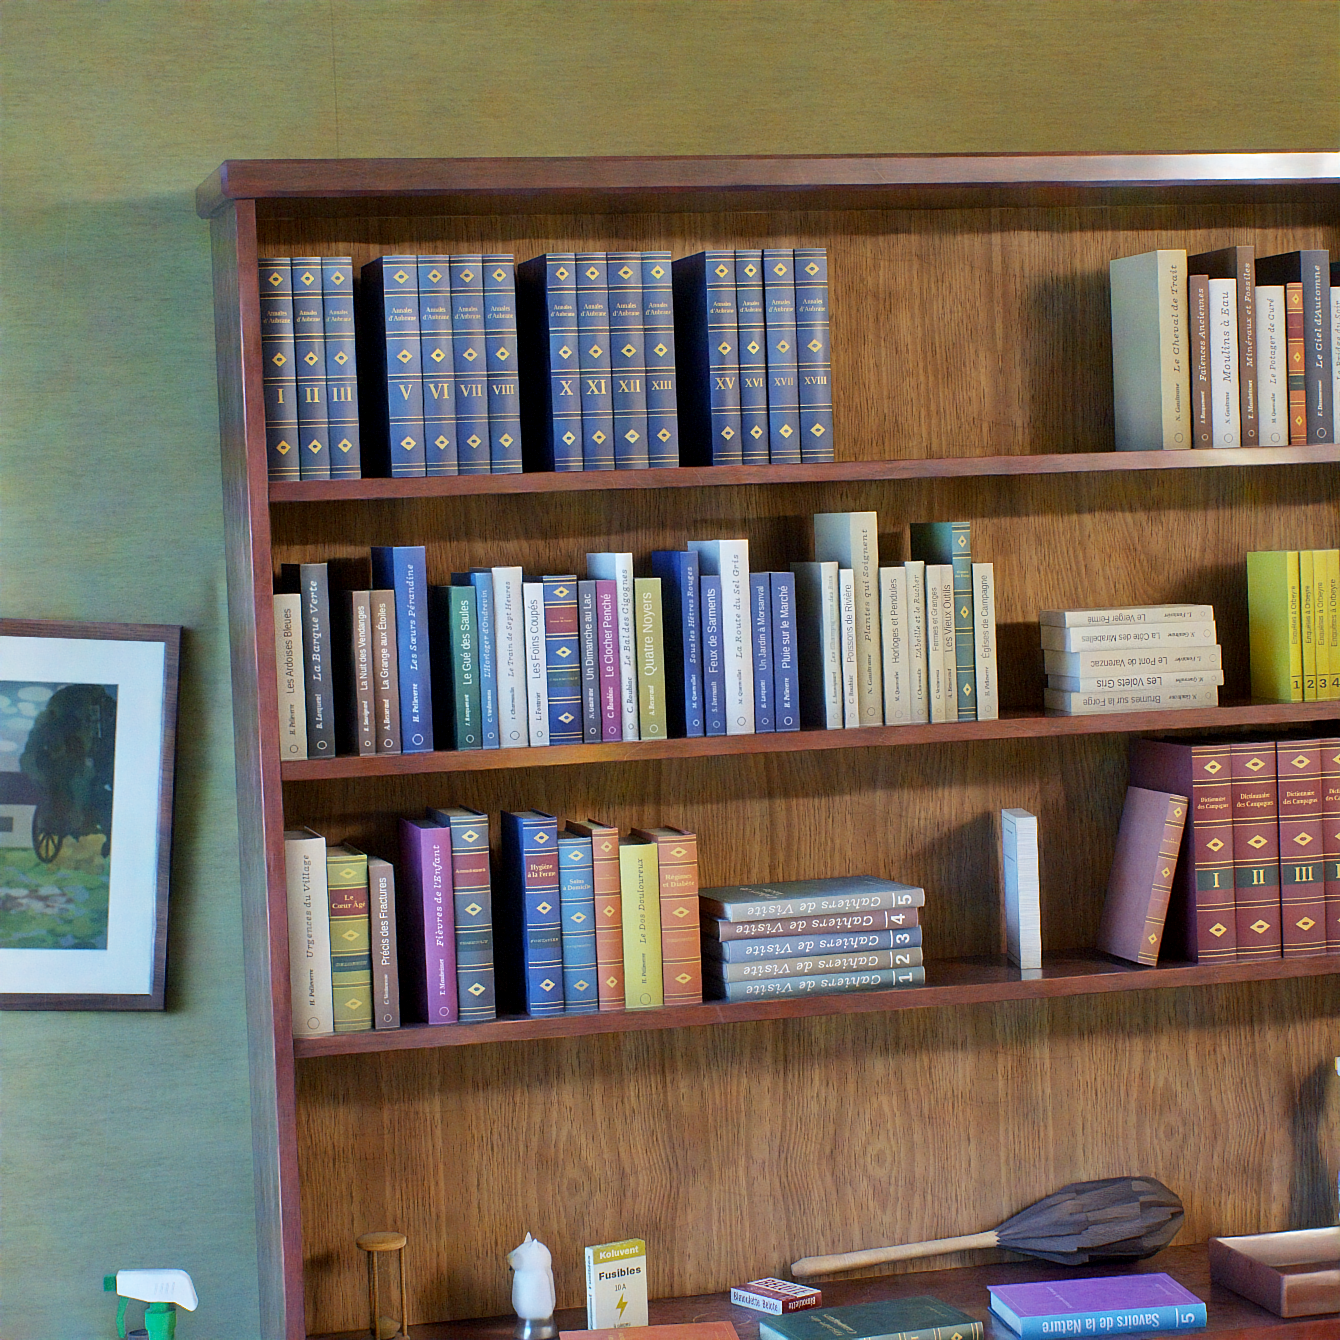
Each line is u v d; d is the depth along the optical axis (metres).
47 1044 3.614
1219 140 3.936
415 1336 3.652
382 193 3.404
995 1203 3.883
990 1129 3.878
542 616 3.519
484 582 3.500
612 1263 3.624
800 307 3.576
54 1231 3.625
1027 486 3.858
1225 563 3.928
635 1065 3.761
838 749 3.810
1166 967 3.705
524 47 3.710
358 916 3.476
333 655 3.650
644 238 3.724
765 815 3.790
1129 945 3.746
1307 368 3.738
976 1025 3.868
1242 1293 3.685
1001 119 3.863
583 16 3.726
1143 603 3.902
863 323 3.797
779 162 3.511
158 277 3.613
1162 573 3.907
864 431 3.802
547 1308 3.616
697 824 3.768
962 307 3.828
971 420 3.836
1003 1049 3.878
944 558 3.675
